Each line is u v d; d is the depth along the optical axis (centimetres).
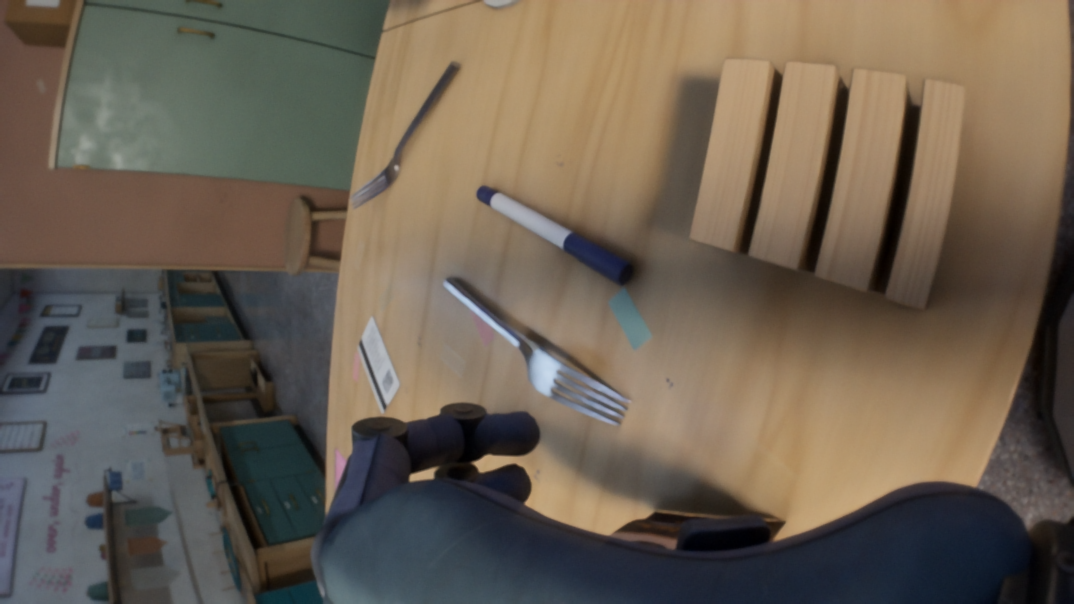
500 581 5.5
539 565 5.7
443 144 39.8
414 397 43.2
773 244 17.1
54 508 215.7
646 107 25.6
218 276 671.4
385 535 6.8
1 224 99.3
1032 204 12.3
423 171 42.0
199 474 321.6
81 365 394.4
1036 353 62.7
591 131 28.5
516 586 5.4
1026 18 11.2
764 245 17.4
